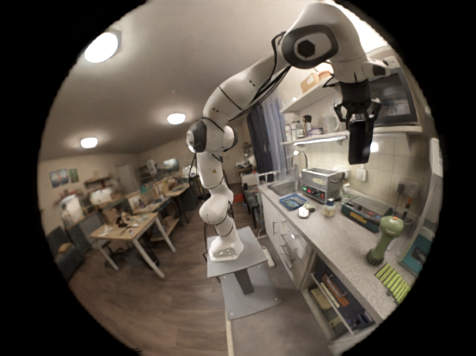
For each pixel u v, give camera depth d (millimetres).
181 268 1079
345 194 545
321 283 366
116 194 2341
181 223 2051
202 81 1229
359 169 511
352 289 144
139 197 1457
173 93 1254
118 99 800
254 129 2461
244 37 579
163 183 2237
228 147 436
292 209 652
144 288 694
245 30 490
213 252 537
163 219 1828
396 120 140
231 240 540
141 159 4178
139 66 542
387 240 135
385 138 297
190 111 2130
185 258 1253
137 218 1076
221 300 690
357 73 87
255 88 258
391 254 134
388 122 177
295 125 934
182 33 396
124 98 858
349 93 138
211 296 733
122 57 316
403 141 191
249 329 406
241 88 235
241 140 4680
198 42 554
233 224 546
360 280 145
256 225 1723
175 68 813
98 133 1148
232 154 4769
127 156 3405
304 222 515
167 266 1091
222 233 522
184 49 590
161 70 754
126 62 399
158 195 2040
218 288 823
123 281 677
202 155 430
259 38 595
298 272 581
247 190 2348
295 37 83
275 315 490
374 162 404
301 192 876
